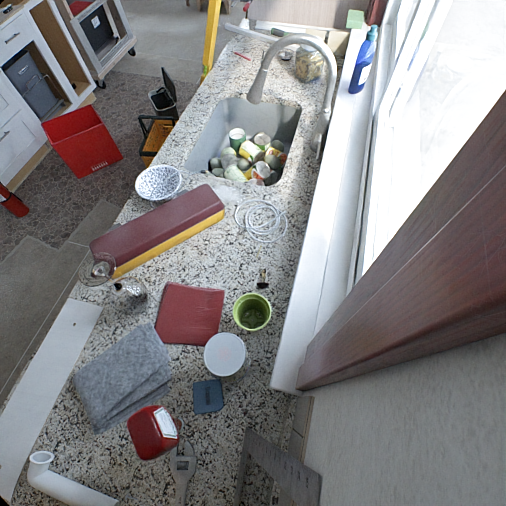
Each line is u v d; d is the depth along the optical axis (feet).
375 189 2.236
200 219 2.710
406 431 0.464
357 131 3.012
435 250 0.386
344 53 4.356
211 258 2.743
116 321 2.452
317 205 2.538
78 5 8.554
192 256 2.755
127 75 9.716
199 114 3.804
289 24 4.935
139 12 12.058
